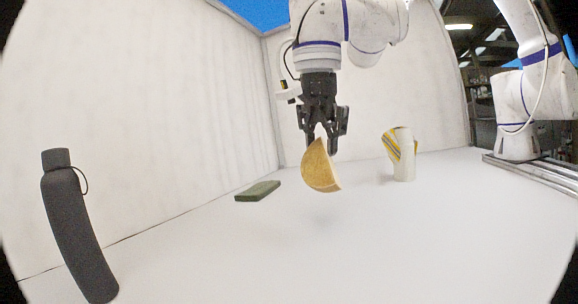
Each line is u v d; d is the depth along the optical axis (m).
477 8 1.779
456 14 2.241
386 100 0.994
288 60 1.210
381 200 0.443
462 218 0.240
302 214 0.462
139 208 0.424
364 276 0.202
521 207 0.161
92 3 0.236
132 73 0.430
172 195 0.543
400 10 0.226
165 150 0.542
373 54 0.365
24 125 0.122
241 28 1.022
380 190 0.517
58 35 0.169
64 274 0.136
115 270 0.214
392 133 0.537
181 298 0.183
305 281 0.218
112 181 0.363
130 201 0.402
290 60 1.204
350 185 0.633
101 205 0.316
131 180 0.416
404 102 0.947
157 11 0.482
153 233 0.405
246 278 0.236
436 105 0.862
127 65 0.409
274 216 0.476
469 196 0.300
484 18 1.511
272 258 0.286
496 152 0.375
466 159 0.567
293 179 0.892
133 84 0.437
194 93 0.682
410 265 0.191
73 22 0.201
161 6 0.493
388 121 1.005
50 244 0.148
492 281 0.092
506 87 0.292
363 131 1.076
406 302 0.135
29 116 0.134
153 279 0.216
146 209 0.449
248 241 0.356
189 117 0.649
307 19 0.278
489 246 0.143
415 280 0.161
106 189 0.342
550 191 0.122
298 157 1.275
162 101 0.541
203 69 0.728
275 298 0.191
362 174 0.749
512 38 2.105
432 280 0.148
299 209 0.500
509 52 2.597
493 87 0.355
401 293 0.151
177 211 0.549
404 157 0.522
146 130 0.479
